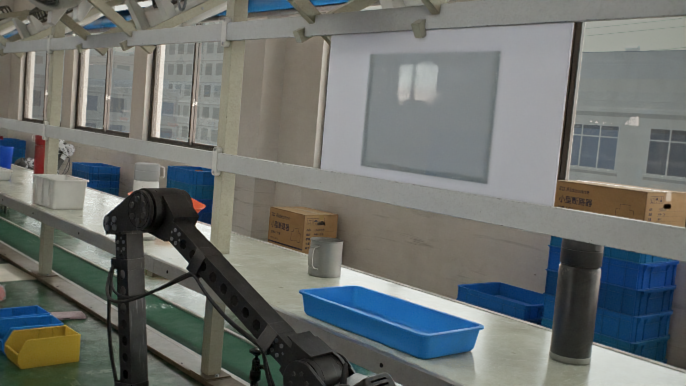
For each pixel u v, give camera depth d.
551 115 1.236
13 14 4.171
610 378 1.247
